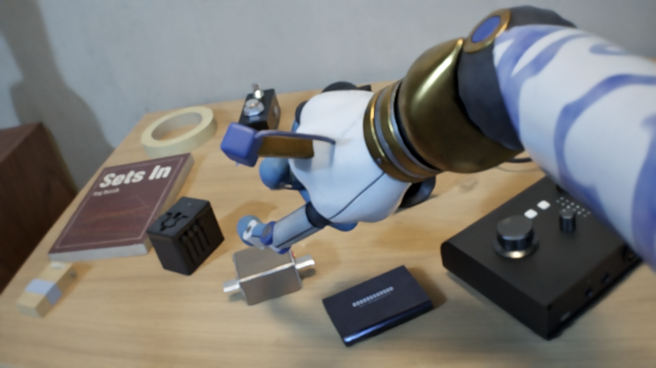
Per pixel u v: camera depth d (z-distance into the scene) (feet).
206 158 2.706
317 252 2.012
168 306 1.961
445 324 1.635
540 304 1.413
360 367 1.586
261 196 2.357
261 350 1.717
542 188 1.757
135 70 3.247
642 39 2.562
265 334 1.765
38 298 2.062
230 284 1.891
